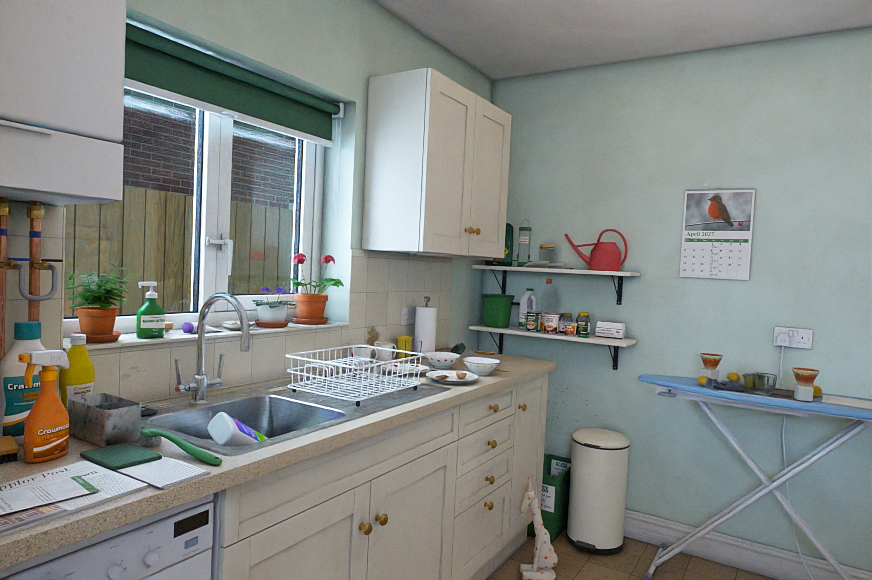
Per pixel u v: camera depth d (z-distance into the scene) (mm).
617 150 2986
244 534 1264
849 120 2469
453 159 2455
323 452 1408
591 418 3073
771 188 2624
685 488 2830
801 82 2559
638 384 2943
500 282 3347
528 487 2524
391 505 1751
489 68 3156
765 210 2637
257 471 1234
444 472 2014
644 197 2918
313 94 2283
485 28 2633
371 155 2410
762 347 2649
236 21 1846
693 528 2804
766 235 2636
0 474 1090
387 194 2368
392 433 1718
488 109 2679
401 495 1794
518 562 2651
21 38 1089
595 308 3055
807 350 2558
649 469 2919
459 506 2108
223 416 1565
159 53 1740
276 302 2058
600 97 3029
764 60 2633
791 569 2583
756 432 2666
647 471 2924
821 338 2530
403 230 2328
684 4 2310
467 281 3258
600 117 3031
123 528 1049
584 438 2807
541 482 2818
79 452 1228
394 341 2681
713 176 2749
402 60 2609
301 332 2168
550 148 3178
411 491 1841
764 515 2653
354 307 2421
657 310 2890
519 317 3175
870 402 2300
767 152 2631
